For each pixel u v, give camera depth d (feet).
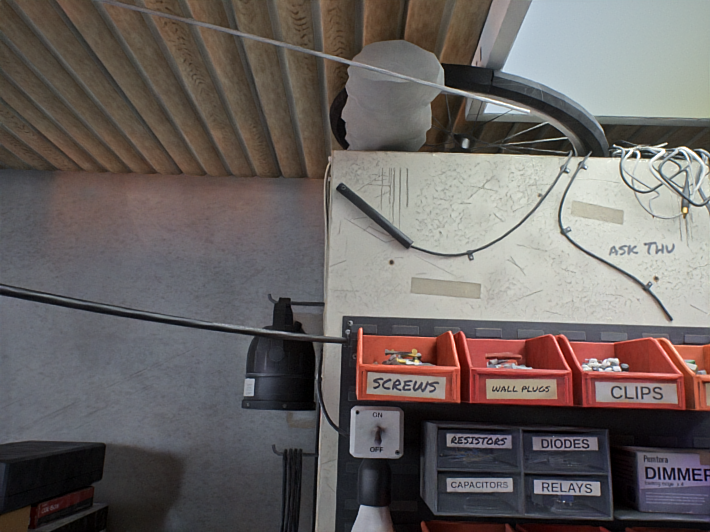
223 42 2.773
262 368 2.921
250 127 3.641
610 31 2.290
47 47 2.879
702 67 2.510
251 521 3.963
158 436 4.074
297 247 4.361
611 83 2.655
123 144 3.955
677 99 2.773
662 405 2.021
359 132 2.715
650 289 2.672
